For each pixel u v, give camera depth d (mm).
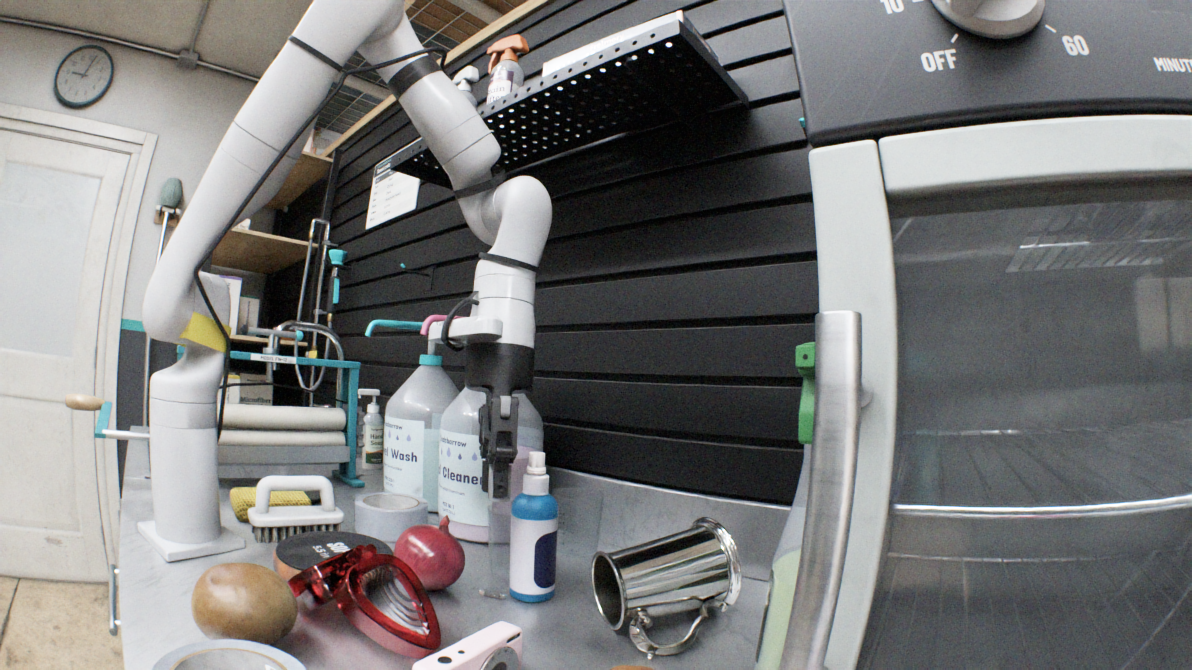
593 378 767
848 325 102
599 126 744
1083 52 79
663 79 598
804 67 154
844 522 97
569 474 737
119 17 1216
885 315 131
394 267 1218
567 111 701
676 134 697
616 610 440
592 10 852
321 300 1568
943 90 119
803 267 553
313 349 1438
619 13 803
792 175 572
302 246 1523
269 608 284
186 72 1685
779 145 589
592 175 800
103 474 1385
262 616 276
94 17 1142
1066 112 90
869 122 138
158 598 301
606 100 664
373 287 1289
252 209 459
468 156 519
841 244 143
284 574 419
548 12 943
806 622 95
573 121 732
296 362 826
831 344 103
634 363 703
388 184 1302
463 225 1053
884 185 136
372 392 1069
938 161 121
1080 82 83
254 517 508
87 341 1399
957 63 115
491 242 588
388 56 504
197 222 423
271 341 810
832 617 94
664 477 646
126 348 1535
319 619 363
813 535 99
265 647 240
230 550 458
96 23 1183
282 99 421
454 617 417
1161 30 50
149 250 1626
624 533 657
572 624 421
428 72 503
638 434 697
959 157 116
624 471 690
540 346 832
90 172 1383
